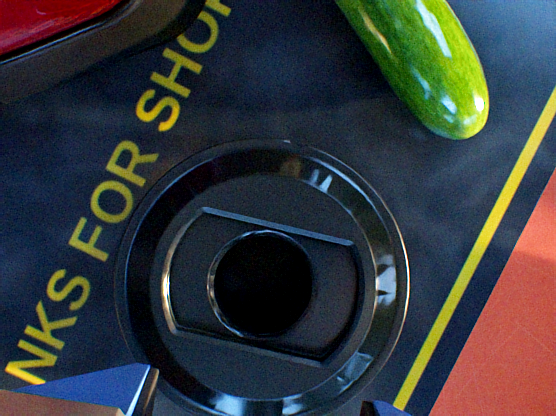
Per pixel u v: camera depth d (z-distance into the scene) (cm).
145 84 28.3
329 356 24.5
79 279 28.5
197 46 28.3
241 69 28.4
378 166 28.9
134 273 24.2
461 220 29.2
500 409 29.9
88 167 28.3
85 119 28.2
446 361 29.5
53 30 21.7
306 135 28.7
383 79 28.7
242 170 24.0
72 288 28.5
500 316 29.7
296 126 28.7
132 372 15.5
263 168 24.0
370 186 24.6
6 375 28.6
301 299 29.0
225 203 23.9
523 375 29.8
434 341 29.4
